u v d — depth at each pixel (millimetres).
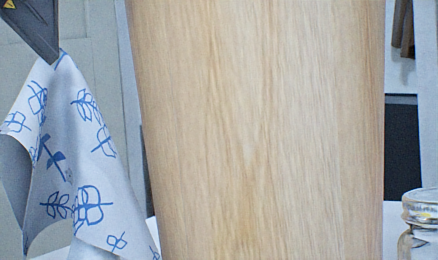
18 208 946
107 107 2726
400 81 5908
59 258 1156
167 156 923
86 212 906
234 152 881
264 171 880
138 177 2912
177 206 926
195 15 870
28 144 871
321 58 874
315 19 866
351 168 907
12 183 931
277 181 882
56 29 926
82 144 919
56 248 2588
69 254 932
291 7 858
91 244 903
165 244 960
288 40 862
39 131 897
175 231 936
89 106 928
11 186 930
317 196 891
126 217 919
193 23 872
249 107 871
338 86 886
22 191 950
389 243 1114
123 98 2836
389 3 5884
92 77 2677
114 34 2749
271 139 875
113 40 2746
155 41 904
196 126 891
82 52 2645
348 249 915
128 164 2857
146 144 966
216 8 861
